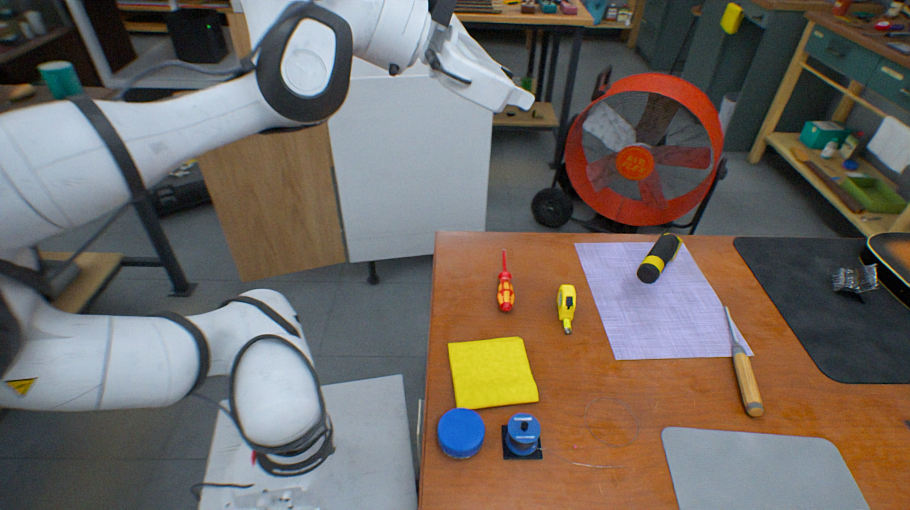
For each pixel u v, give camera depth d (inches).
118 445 59.43
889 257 42.17
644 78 81.74
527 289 40.26
